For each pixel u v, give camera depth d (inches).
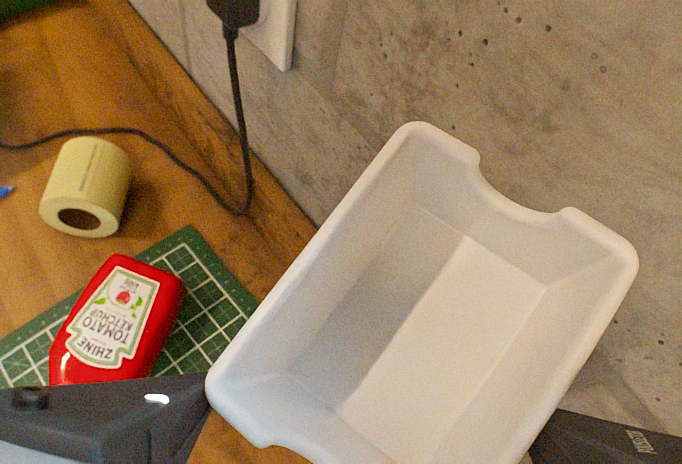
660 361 6.14
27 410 2.11
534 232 4.21
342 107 9.84
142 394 2.95
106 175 14.77
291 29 9.44
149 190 17.64
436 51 6.77
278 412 4.06
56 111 18.96
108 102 19.86
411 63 7.34
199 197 17.94
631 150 5.07
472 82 6.53
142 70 20.15
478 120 6.82
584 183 5.85
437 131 3.98
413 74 7.44
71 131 18.26
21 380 12.59
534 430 3.15
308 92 10.65
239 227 17.53
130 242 16.20
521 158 6.52
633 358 6.56
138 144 18.83
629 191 5.35
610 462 2.49
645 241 5.49
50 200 13.54
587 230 3.54
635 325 6.25
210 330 14.88
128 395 2.86
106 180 14.71
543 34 5.23
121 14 18.48
